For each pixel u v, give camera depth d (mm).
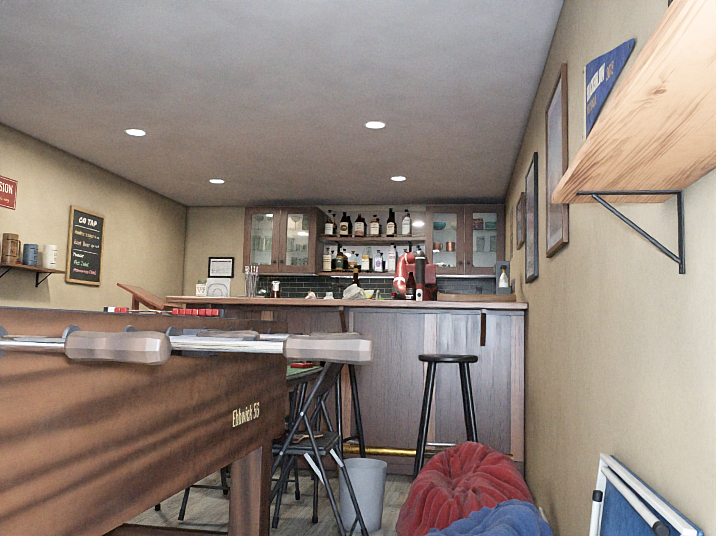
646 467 1268
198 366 1290
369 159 4772
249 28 2712
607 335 1631
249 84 3344
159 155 4803
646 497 1151
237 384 1512
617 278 1529
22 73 3262
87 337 693
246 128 4094
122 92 3503
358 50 2902
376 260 6279
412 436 3979
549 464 2718
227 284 4156
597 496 1507
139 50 2956
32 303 4417
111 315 971
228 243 6736
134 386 1040
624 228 1465
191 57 3021
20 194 4287
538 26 2628
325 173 5240
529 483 3541
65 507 861
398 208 6465
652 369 1235
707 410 951
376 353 4068
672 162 898
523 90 3331
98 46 2922
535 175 3260
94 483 929
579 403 2021
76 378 884
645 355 1284
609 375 1604
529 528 1793
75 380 882
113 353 685
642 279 1311
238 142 4412
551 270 2716
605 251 1663
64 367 857
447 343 3999
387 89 3367
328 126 4012
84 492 904
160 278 6277
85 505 907
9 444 754
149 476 1092
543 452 2929
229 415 1462
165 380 1148
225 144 4468
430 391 3418
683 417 1056
